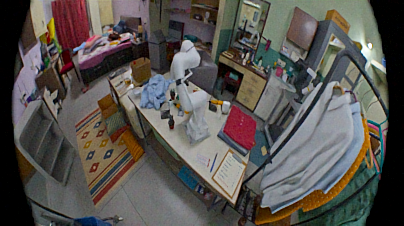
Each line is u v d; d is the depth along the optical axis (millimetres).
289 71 1657
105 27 3731
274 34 1690
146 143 1397
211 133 826
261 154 1619
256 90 1982
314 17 1082
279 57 1801
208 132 810
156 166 1267
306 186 277
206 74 1661
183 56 548
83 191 769
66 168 765
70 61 1691
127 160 1211
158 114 854
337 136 200
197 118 698
